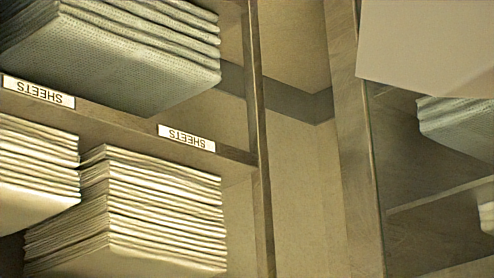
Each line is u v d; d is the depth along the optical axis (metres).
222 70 2.828
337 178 2.949
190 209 2.046
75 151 1.880
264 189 2.103
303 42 2.791
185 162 2.058
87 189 1.957
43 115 1.818
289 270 2.776
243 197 2.739
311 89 3.062
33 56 2.027
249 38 2.233
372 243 1.946
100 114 1.855
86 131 1.892
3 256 2.155
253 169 2.115
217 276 2.579
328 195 2.958
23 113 1.805
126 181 1.948
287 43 2.791
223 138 2.756
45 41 1.976
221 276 2.589
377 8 0.128
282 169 2.889
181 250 1.990
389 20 0.125
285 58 2.870
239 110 2.839
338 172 2.952
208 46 2.186
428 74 0.114
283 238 2.800
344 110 2.075
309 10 2.635
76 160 1.878
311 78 2.995
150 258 1.935
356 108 2.054
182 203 2.029
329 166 2.981
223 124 2.774
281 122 2.952
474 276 1.775
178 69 2.117
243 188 2.750
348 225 1.997
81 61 2.062
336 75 2.113
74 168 1.887
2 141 1.766
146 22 2.075
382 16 0.127
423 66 0.115
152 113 2.306
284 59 2.876
